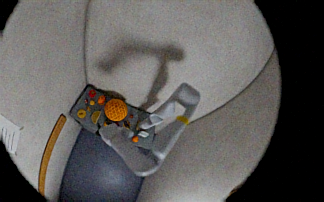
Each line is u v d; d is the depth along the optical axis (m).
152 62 0.567
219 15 0.218
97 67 0.730
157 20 0.371
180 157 0.815
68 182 0.559
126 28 0.442
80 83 0.802
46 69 0.312
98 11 0.381
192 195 0.249
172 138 0.244
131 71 0.669
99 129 0.390
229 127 0.452
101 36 0.509
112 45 0.545
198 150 0.653
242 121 0.334
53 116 0.476
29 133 0.198
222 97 0.577
